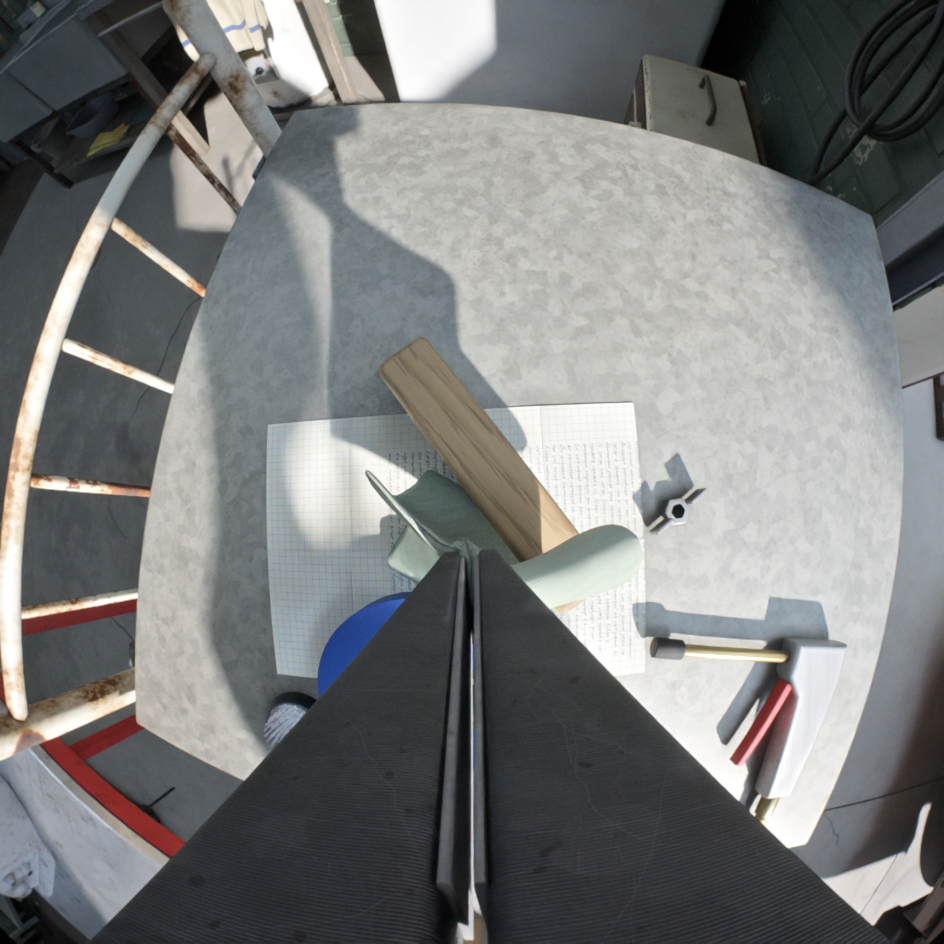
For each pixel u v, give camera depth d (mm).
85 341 1238
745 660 224
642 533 252
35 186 1492
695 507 252
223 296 296
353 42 1256
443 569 85
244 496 273
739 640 239
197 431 283
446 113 305
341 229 295
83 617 517
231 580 267
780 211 274
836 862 787
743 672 235
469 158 296
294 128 317
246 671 258
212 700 257
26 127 864
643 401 263
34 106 769
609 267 276
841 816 826
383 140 305
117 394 1188
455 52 869
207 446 280
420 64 923
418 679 52
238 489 274
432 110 307
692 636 242
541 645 57
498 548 231
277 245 298
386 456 269
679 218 278
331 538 265
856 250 266
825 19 352
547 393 268
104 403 1189
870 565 235
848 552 238
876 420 248
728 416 258
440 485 247
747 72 712
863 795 828
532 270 279
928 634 888
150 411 1165
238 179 1266
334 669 231
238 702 256
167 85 1227
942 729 815
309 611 260
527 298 277
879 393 250
